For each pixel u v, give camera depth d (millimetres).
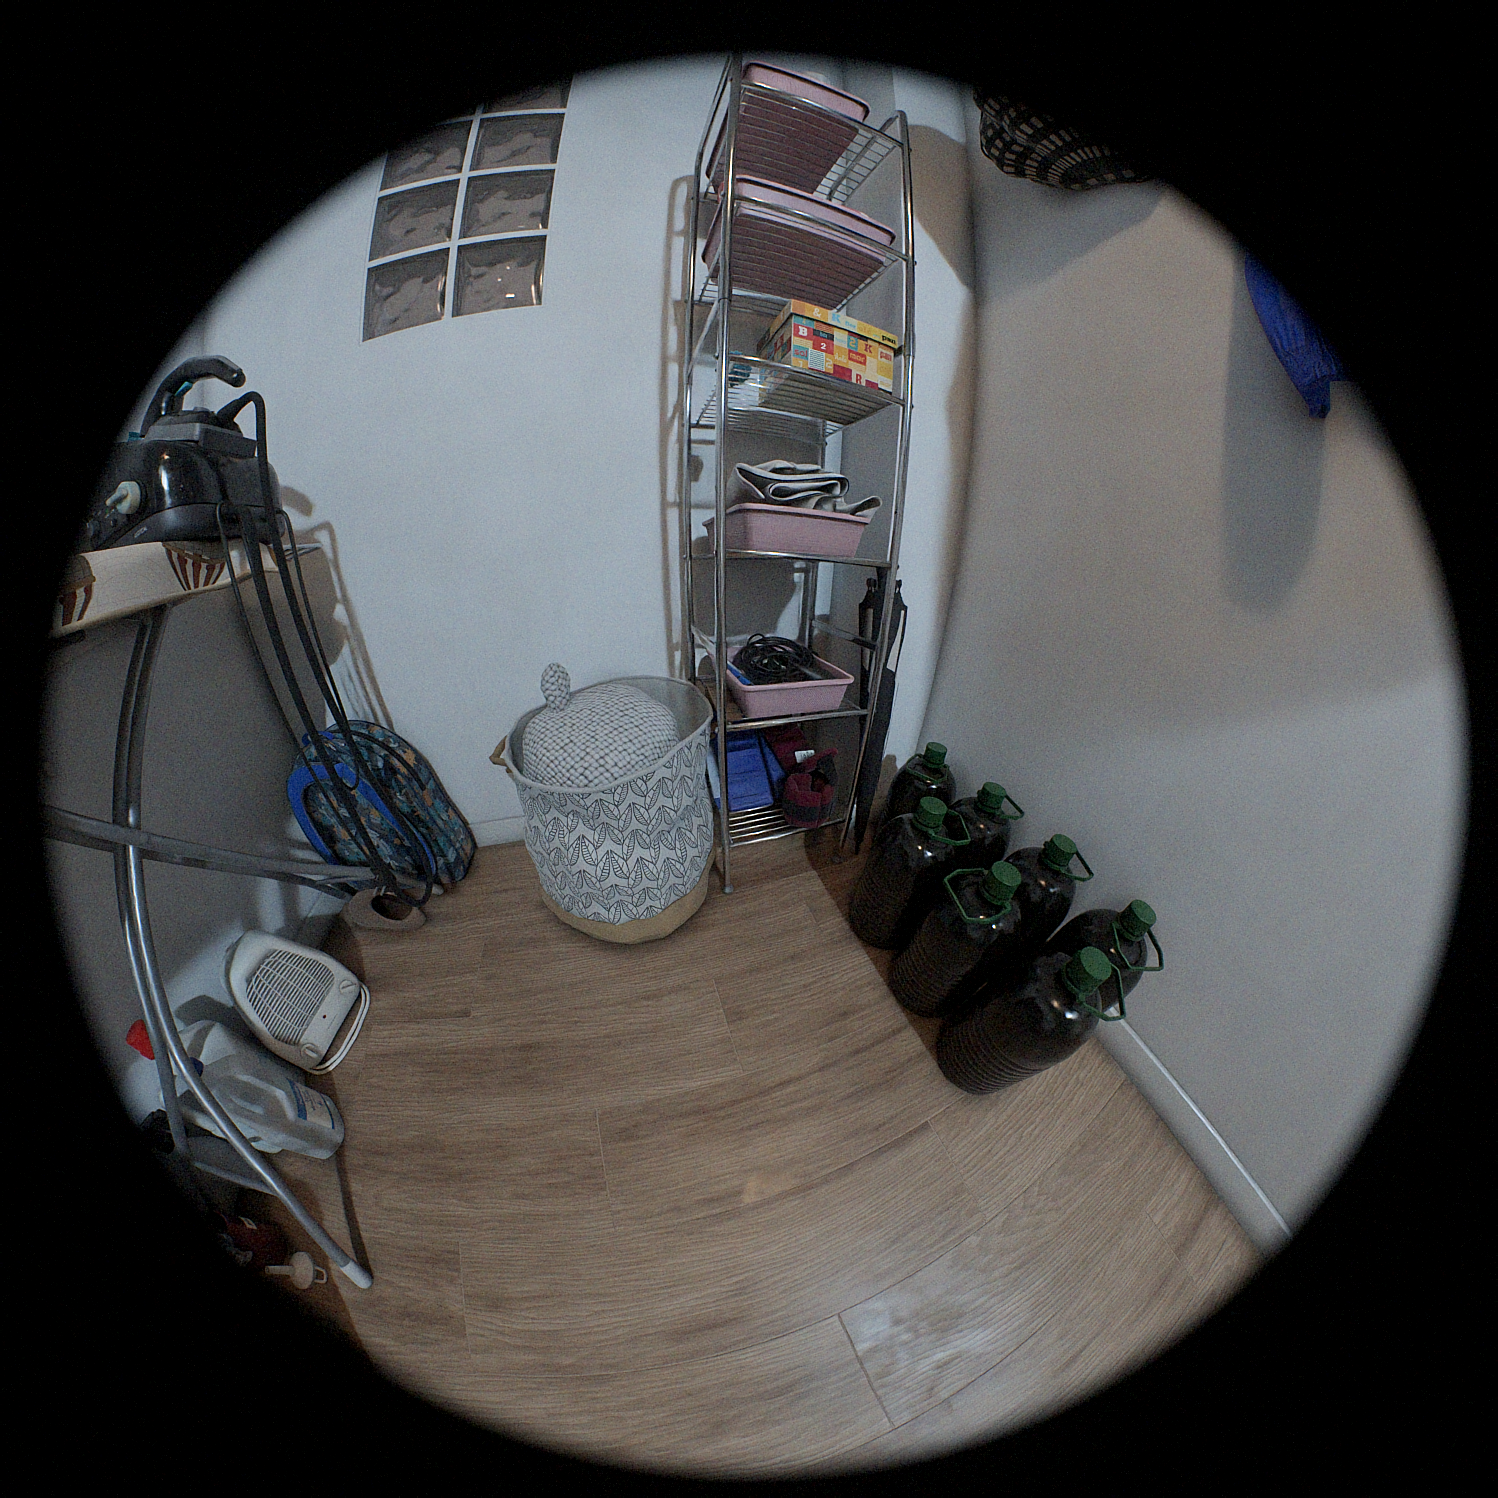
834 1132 385
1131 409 233
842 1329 137
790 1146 370
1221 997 235
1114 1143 259
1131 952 328
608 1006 554
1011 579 561
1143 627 352
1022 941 496
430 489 435
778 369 314
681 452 574
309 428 240
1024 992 336
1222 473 166
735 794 824
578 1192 283
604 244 260
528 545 575
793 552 465
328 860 536
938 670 812
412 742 670
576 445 502
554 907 635
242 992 200
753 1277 207
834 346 321
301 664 459
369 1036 380
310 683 488
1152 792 378
